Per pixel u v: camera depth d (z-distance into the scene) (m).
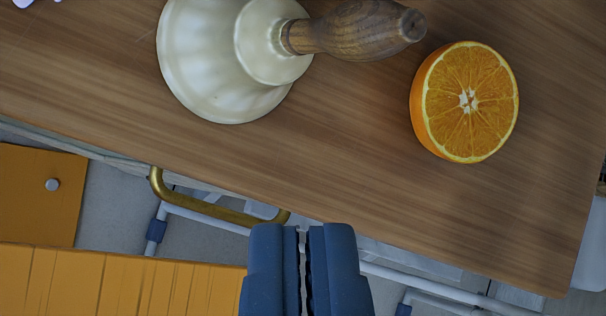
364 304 0.172
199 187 1.073
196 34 0.422
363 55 0.337
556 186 0.582
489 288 1.739
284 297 0.175
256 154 0.467
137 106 0.431
